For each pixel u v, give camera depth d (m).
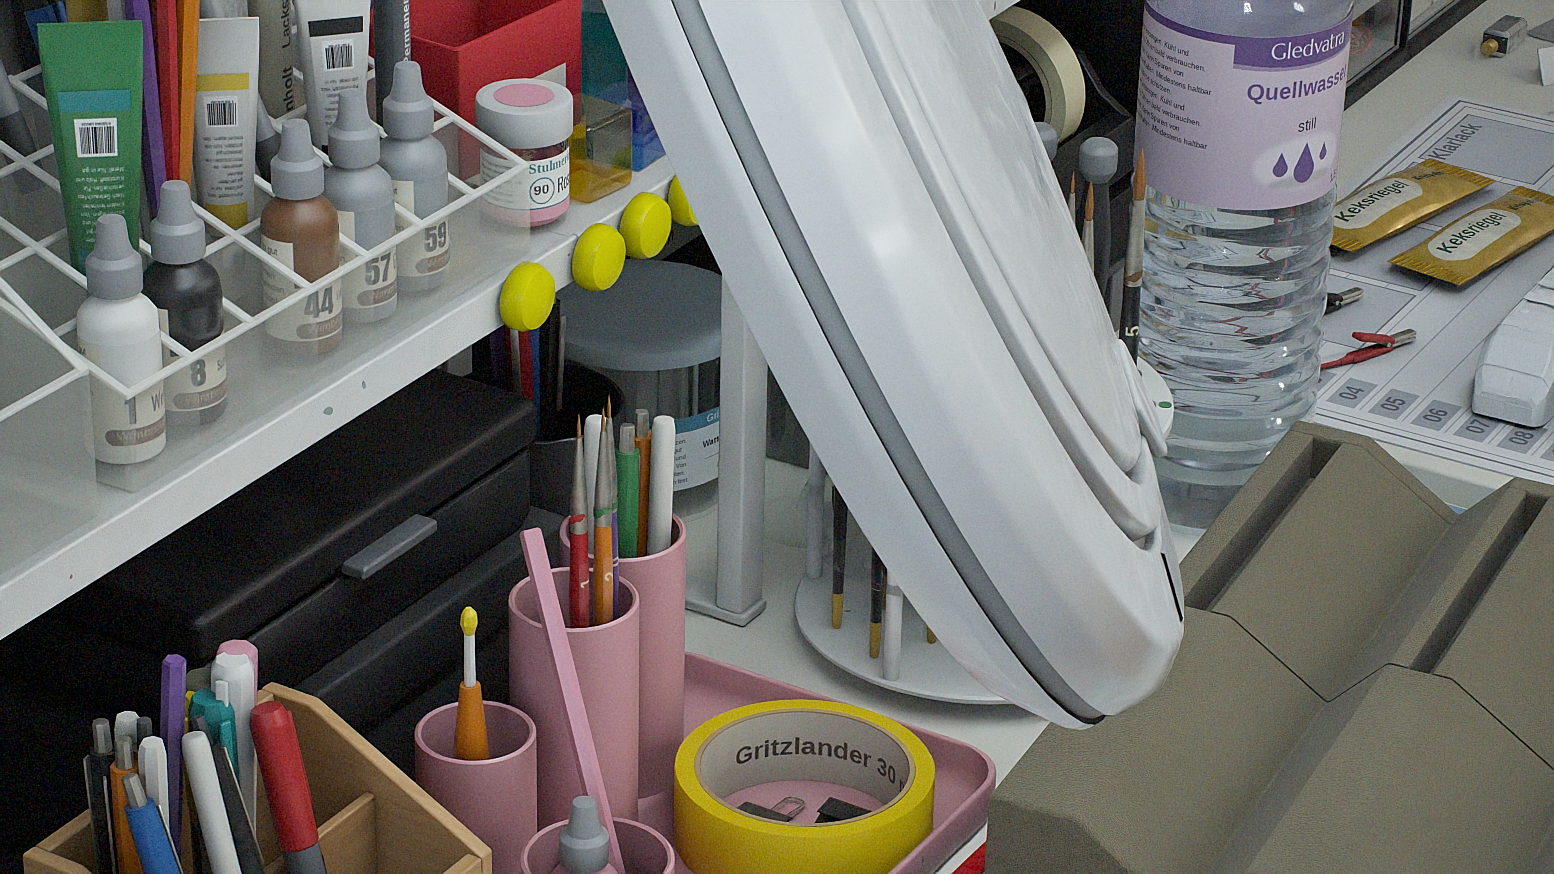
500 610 1.430
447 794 1.330
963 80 0.663
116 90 1.188
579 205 1.384
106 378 1.171
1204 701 1.389
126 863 1.207
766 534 1.627
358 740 1.285
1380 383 1.738
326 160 1.294
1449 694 1.394
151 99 1.210
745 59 0.593
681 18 0.596
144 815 1.183
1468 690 1.402
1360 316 1.800
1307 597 1.466
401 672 1.382
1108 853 1.308
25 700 1.332
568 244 1.353
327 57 1.289
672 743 1.436
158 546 1.323
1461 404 1.721
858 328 0.599
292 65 1.312
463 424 1.409
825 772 1.447
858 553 1.584
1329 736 1.375
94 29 1.182
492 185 1.314
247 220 1.262
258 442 1.221
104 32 1.182
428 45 1.380
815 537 1.556
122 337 1.171
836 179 0.594
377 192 1.265
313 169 1.236
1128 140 1.763
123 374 1.176
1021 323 0.635
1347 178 1.946
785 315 0.600
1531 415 1.696
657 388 1.621
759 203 0.594
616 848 1.322
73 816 1.348
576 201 1.387
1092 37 1.783
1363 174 1.948
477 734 1.327
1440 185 1.905
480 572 1.418
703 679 1.501
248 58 1.240
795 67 0.594
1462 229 1.854
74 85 1.186
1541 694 1.426
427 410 1.418
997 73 0.719
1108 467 0.664
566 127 1.347
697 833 1.383
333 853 1.273
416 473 1.376
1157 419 0.750
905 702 1.509
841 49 0.604
